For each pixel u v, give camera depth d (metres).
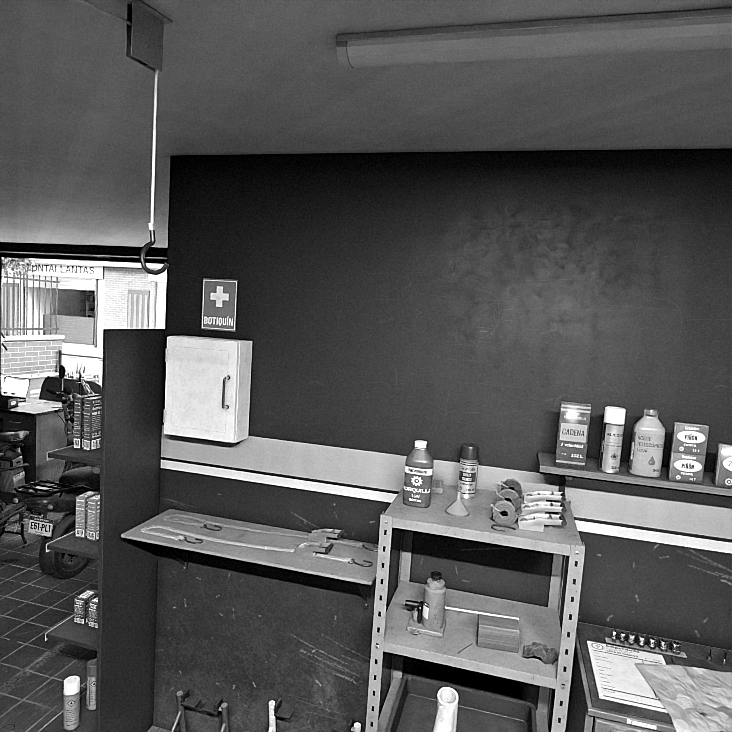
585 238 1.819
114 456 2.032
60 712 2.293
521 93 1.397
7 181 2.892
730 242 1.712
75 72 1.443
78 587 3.539
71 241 5.732
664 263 1.764
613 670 1.612
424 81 1.364
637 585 1.856
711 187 1.714
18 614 3.194
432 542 2.029
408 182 1.956
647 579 1.846
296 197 2.068
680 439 1.622
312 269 2.072
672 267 1.759
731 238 1.710
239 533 2.102
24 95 1.632
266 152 2.065
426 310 1.973
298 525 2.164
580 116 1.521
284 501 2.172
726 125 1.515
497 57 1.119
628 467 1.703
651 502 1.825
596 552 1.882
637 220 1.775
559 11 1.025
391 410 2.033
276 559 1.902
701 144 1.676
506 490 1.732
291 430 2.143
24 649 2.880
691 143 1.674
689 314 1.756
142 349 2.133
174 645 2.357
